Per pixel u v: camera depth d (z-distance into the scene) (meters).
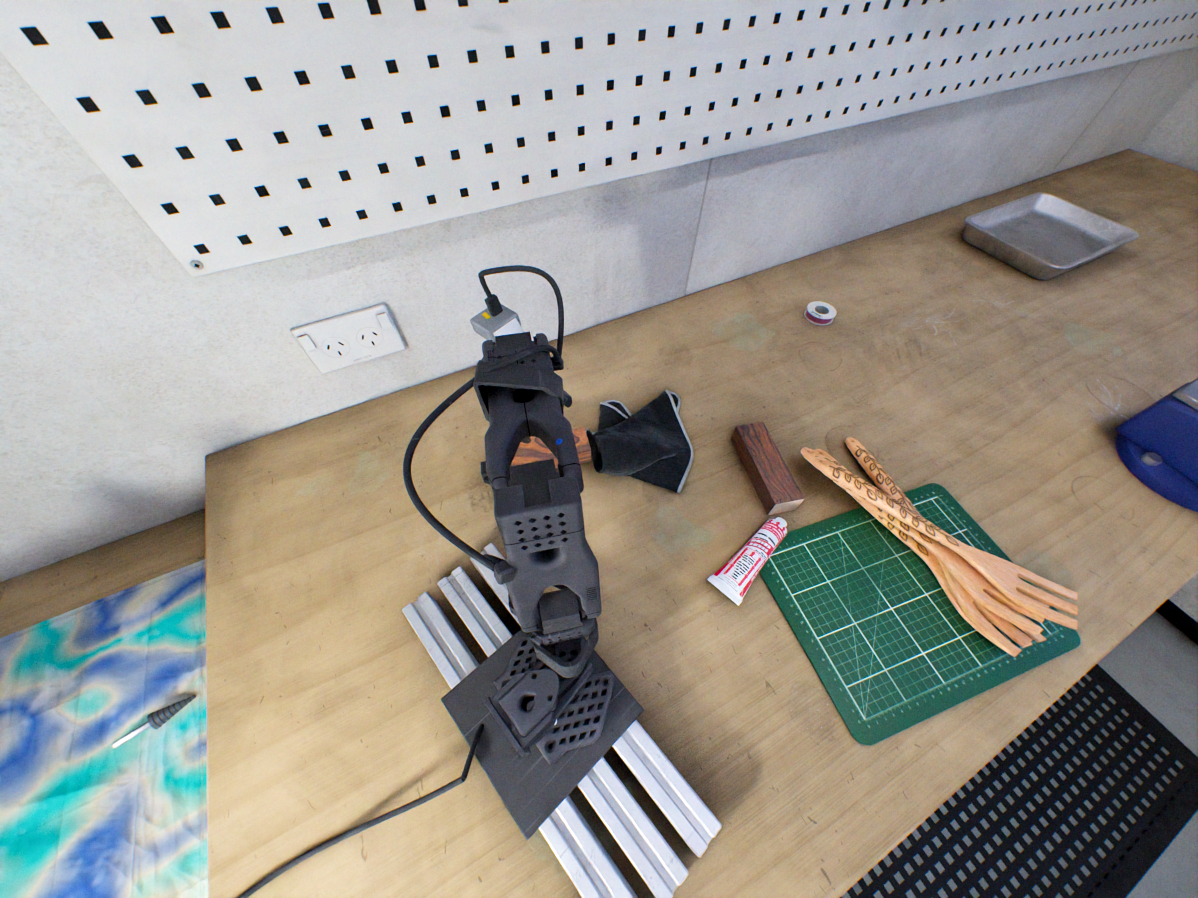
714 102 0.554
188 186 0.384
